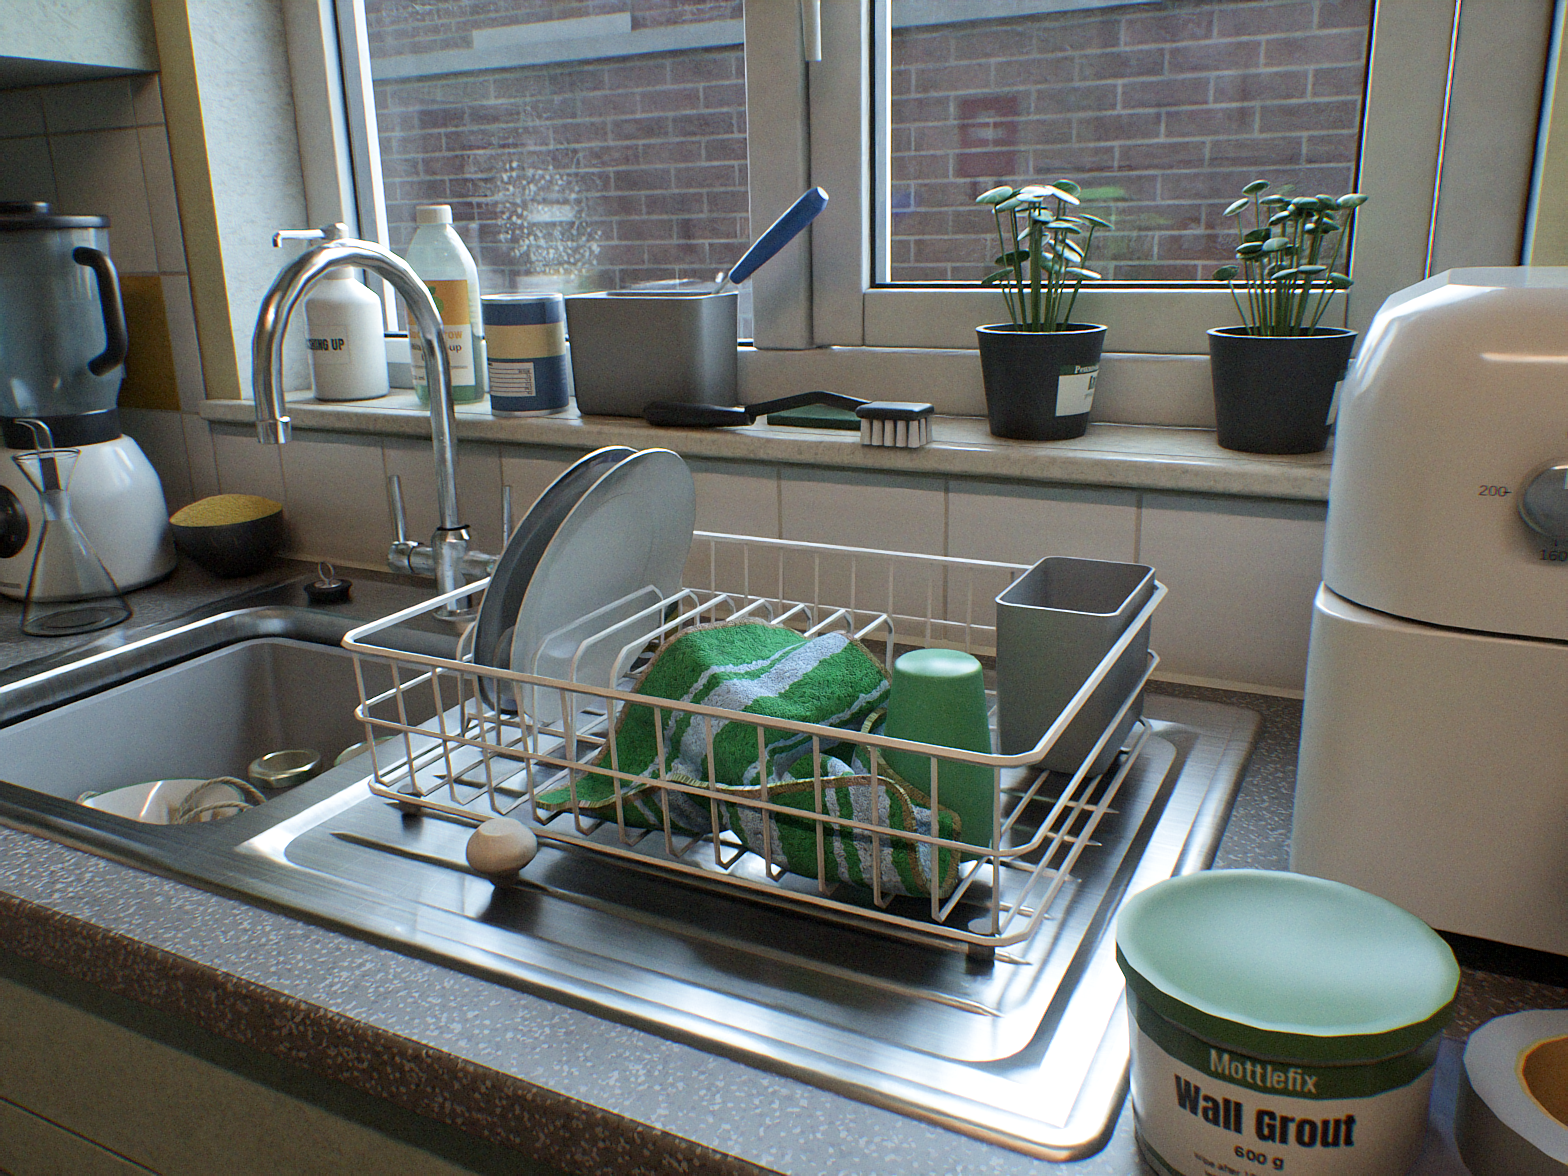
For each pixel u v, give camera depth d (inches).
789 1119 19.71
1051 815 23.85
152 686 42.73
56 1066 29.90
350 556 53.04
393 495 45.52
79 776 40.50
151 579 50.13
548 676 32.81
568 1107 20.26
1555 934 21.60
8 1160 32.38
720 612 44.86
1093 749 26.76
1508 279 23.03
